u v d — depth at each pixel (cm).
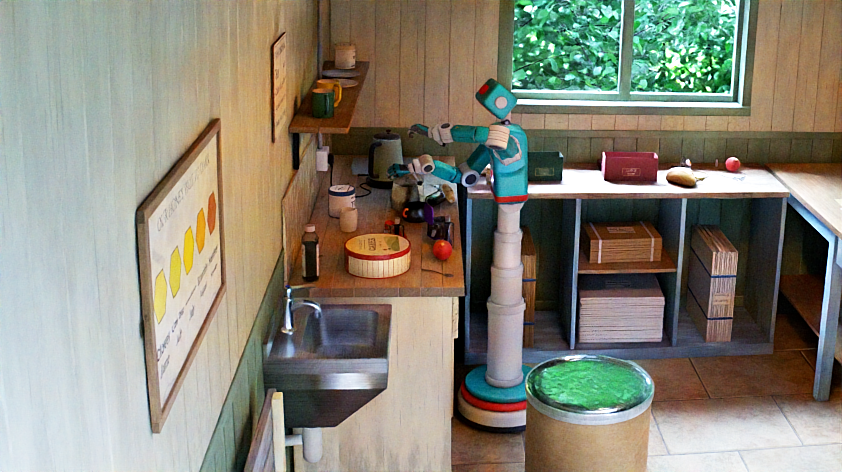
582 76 625.4
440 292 348.1
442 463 361.7
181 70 193.8
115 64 151.4
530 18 660.1
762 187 497.3
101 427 143.0
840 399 467.3
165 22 180.9
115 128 151.9
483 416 420.4
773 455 417.3
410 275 356.1
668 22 671.8
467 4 496.0
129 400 158.3
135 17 161.6
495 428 420.1
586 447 317.0
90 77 139.6
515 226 421.6
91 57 139.9
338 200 406.3
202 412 211.8
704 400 460.6
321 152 424.2
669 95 532.8
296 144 358.6
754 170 526.2
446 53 498.5
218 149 223.4
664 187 488.2
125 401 155.6
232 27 244.8
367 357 299.1
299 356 296.5
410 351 351.2
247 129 268.2
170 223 182.3
